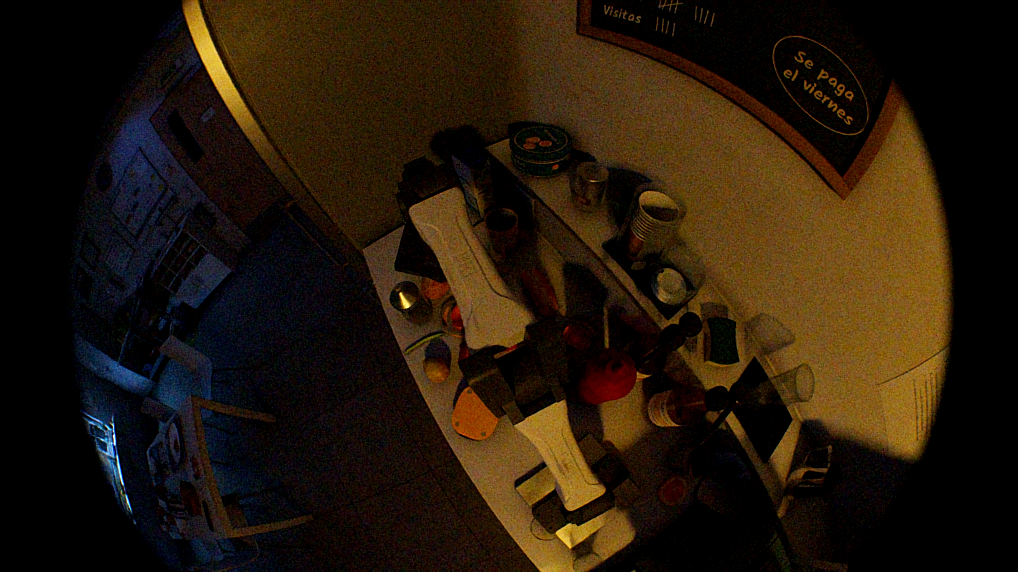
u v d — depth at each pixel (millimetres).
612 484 428
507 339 239
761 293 358
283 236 2111
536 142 590
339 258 1884
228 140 1264
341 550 941
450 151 702
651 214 449
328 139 473
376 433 1310
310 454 1238
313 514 1045
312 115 403
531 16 412
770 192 262
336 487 1150
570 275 664
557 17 367
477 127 681
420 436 1300
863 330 155
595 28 314
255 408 1365
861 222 126
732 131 266
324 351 1550
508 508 441
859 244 139
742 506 352
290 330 1638
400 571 909
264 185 1871
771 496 256
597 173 492
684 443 461
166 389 1385
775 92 158
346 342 1569
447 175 298
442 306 652
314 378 1468
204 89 715
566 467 294
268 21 165
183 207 1243
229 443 1211
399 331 631
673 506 398
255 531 562
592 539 391
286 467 1182
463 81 541
